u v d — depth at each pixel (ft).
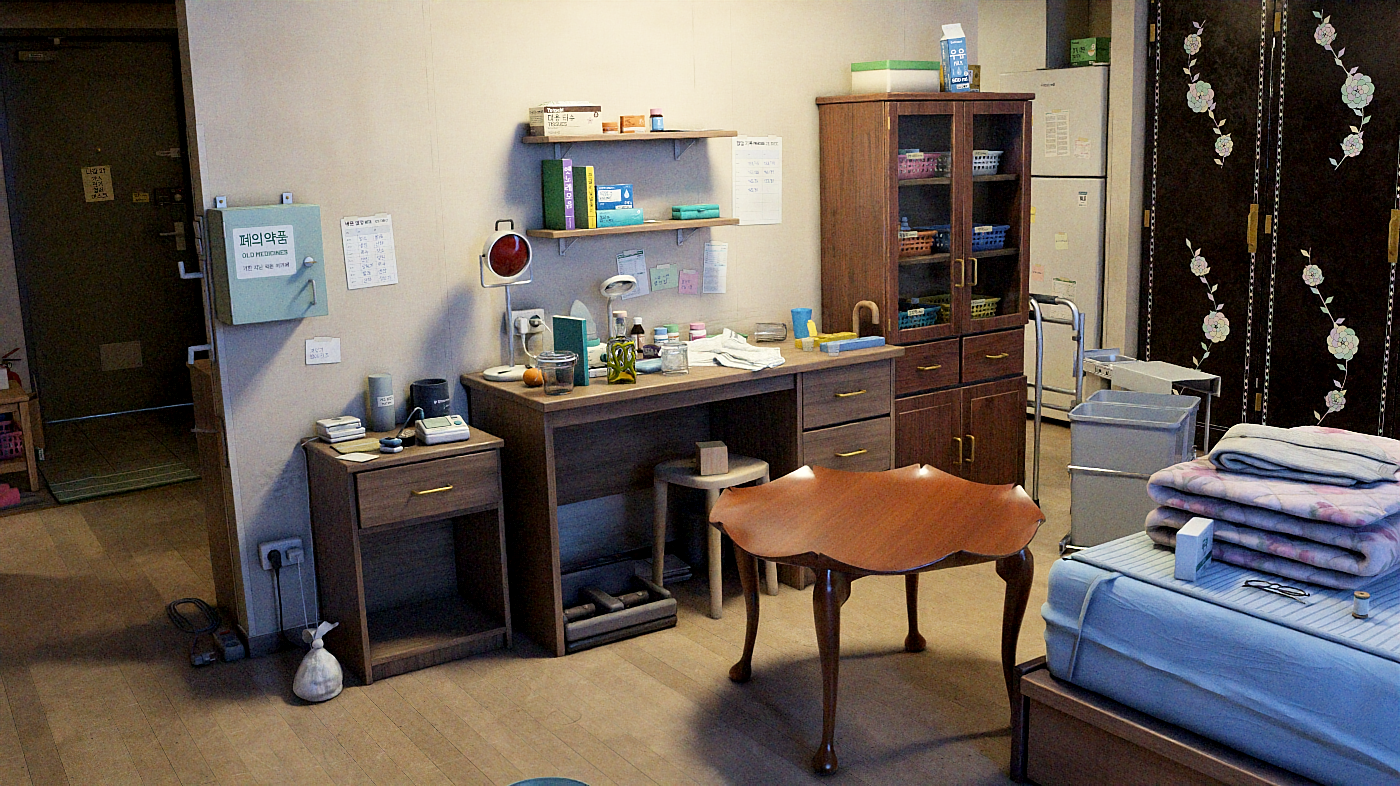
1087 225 18.949
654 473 12.799
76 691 11.110
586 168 12.400
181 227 23.339
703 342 13.693
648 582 12.609
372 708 10.666
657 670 11.293
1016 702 8.994
